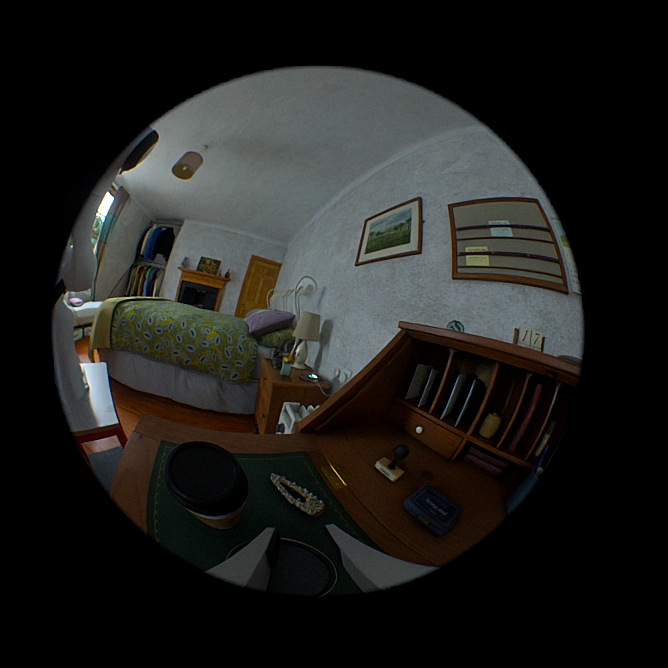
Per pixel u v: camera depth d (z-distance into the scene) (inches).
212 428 36.54
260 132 23.70
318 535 2.94
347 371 35.50
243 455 7.10
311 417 11.79
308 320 43.27
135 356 29.61
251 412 51.12
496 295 11.59
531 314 6.54
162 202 55.96
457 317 17.06
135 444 3.04
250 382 50.18
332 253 54.92
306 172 48.51
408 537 2.05
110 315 20.68
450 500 3.35
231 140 24.77
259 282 137.28
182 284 104.79
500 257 10.06
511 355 5.38
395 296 28.13
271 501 4.56
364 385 13.07
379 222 34.31
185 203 67.18
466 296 15.92
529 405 3.48
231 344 44.66
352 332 37.46
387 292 30.07
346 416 13.07
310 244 80.43
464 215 14.21
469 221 13.64
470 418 10.73
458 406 13.39
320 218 77.42
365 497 5.56
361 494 5.81
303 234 100.56
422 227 23.08
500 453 3.88
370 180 40.44
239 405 48.71
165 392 35.61
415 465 8.21
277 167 45.89
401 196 27.81
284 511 4.13
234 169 44.53
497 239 9.85
